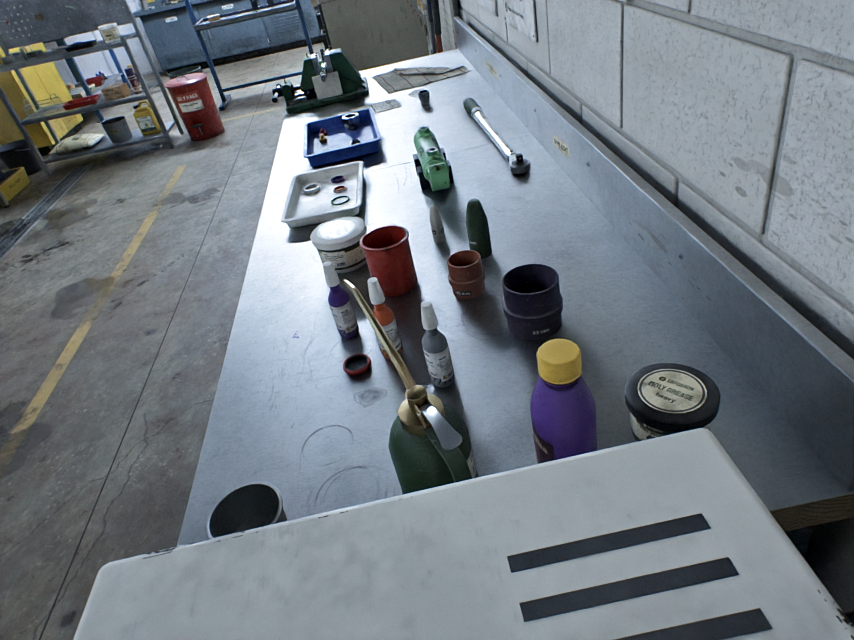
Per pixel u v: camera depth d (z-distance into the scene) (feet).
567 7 3.657
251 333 3.047
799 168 1.900
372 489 2.092
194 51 25.590
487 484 0.995
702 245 2.300
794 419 1.952
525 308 2.493
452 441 1.634
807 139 1.836
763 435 1.979
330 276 2.680
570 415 1.560
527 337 2.585
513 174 4.047
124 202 13.854
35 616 5.323
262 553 0.968
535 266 2.628
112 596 0.956
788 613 0.755
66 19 15.971
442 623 0.822
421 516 0.968
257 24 25.324
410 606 0.850
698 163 2.506
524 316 2.519
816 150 1.808
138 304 9.691
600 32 3.233
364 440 2.291
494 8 5.535
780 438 1.958
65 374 8.403
